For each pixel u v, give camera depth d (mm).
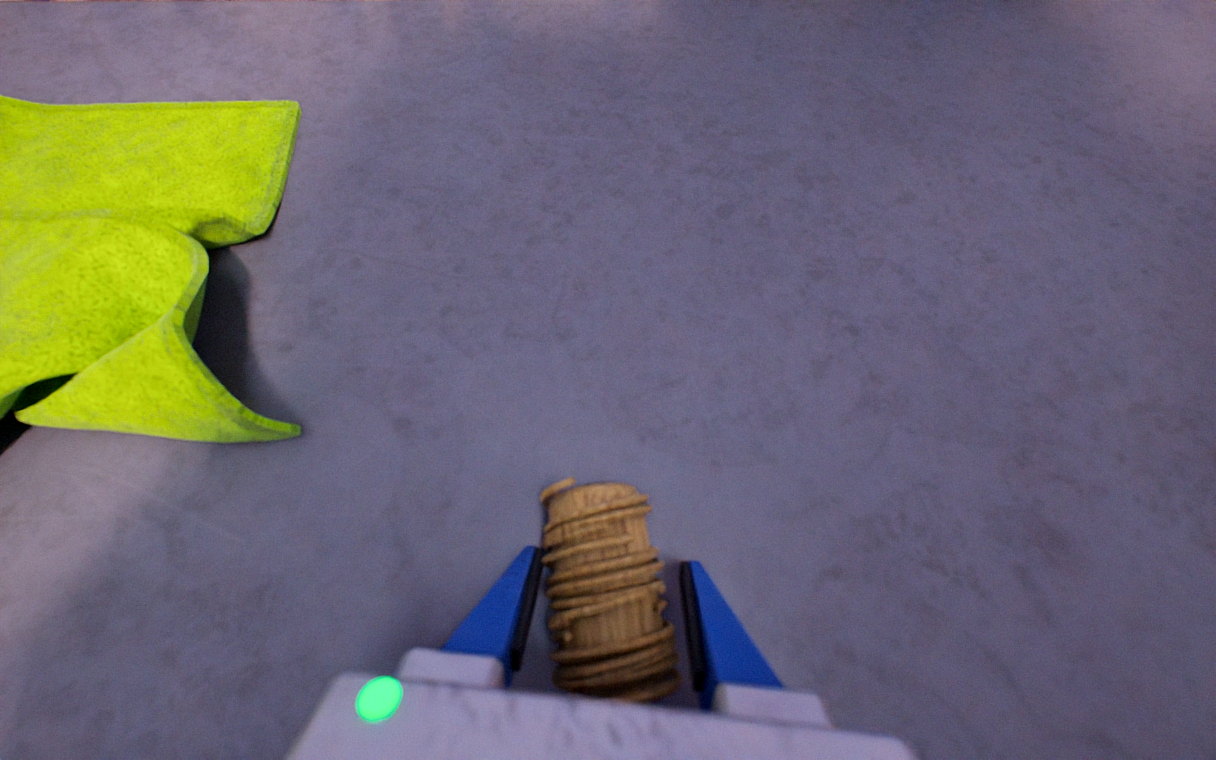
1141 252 173
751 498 133
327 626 117
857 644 120
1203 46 223
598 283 160
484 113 189
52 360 113
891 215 176
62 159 167
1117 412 147
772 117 194
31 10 205
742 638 90
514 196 173
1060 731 114
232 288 154
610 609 98
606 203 173
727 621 95
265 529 126
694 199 175
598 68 202
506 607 96
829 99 199
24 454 131
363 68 197
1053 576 128
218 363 144
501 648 86
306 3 213
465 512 129
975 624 122
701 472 136
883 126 194
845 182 181
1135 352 156
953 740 112
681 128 190
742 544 128
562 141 185
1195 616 125
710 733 54
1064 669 119
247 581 121
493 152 181
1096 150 193
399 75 196
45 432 134
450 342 149
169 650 114
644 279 161
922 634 121
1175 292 166
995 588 126
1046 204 180
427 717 55
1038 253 171
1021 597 125
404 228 166
